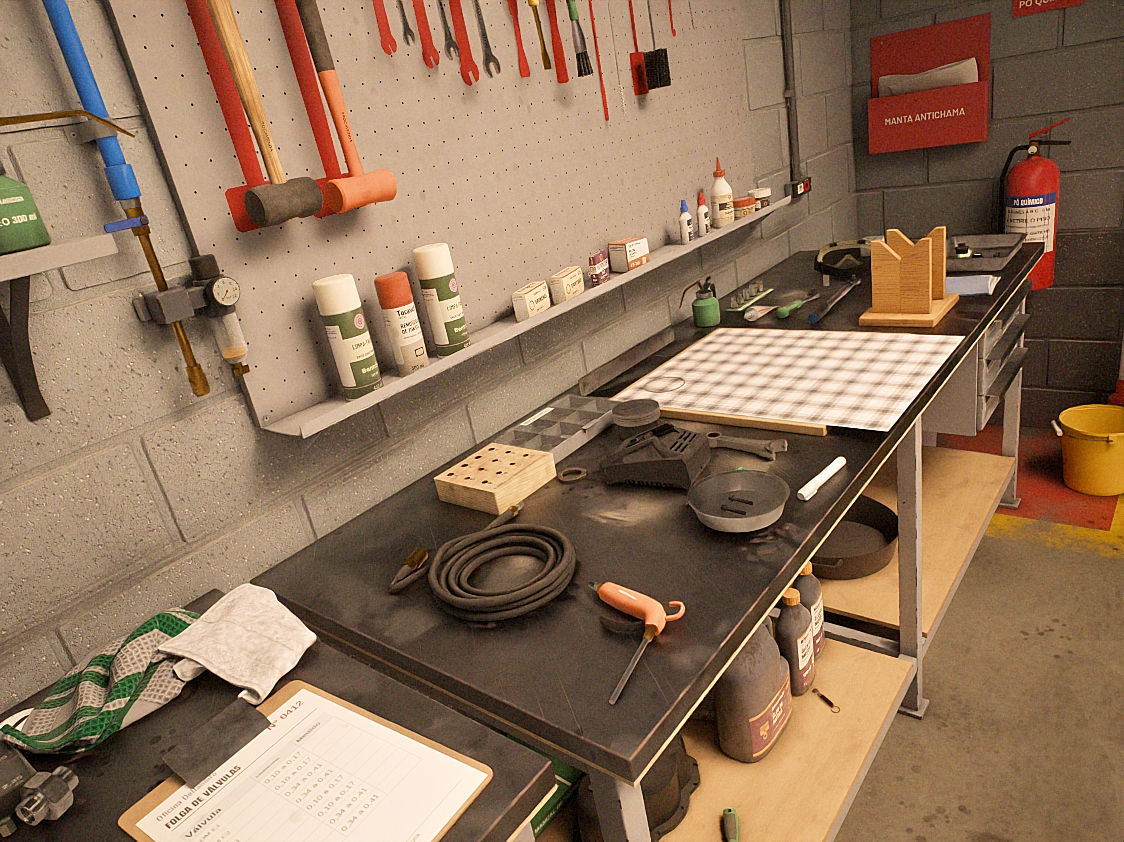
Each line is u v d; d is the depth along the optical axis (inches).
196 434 45.43
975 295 74.80
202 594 46.77
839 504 45.01
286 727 33.91
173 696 37.16
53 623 40.79
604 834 34.56
